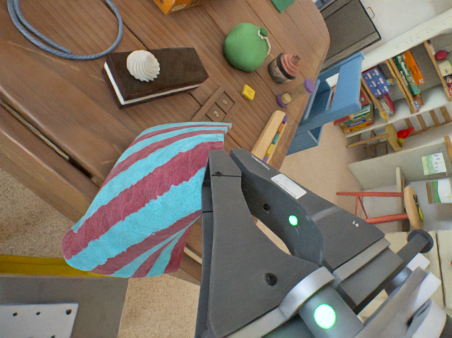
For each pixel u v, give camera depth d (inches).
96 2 11.08
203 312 2.88
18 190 26.65
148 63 9.28
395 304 2.26
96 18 10.85
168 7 13.47
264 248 3.02
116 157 9.69
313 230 3.77
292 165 66.24
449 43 70.29
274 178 4.56
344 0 76.20
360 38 79.87
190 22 15.21
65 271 23.28
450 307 38.80
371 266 3.36
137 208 6.24
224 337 1.99
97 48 10.48
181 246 10.30
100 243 6.82
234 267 2.64
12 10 8.33
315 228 3.74
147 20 12.90
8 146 9.33
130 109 10.74
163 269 9.75
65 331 13.30
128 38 11.75
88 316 14.58
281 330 2.25
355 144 91.24
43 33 9.05
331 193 76.12
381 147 106.15
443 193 57.19
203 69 12.45
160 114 11.74
